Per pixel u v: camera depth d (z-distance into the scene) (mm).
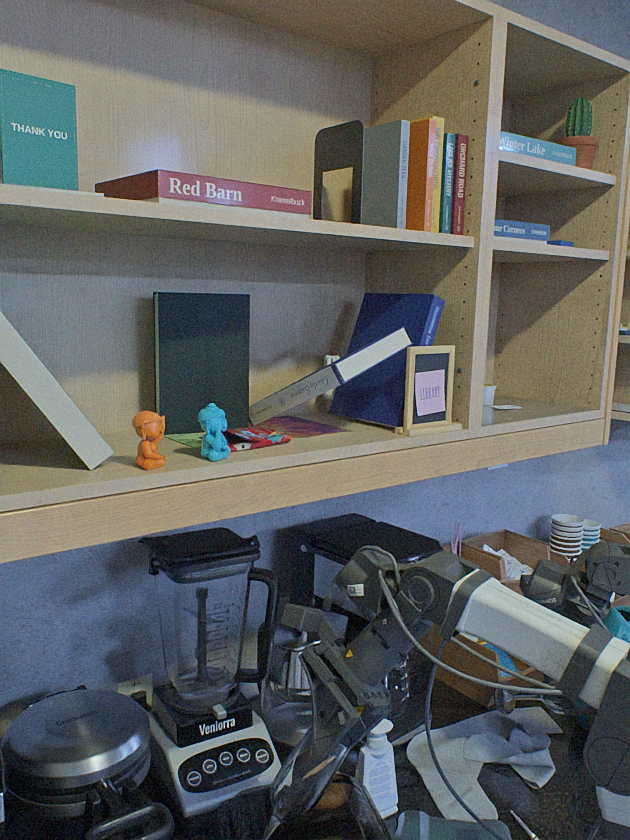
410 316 1365
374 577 870
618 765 701
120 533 955
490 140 1295
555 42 1373
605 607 1100
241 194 1061
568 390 1720
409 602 825
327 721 853
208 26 1256
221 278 1346
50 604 1245
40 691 1257
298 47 1375
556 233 1709
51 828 1130
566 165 1464
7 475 952
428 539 1417
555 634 748
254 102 1334
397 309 1396
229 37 1284
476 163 1308
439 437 1328
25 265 1127
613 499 2396
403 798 1251
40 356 1162
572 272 1685
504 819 1207
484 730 1451
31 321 1145
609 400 1668
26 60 1085
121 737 1061
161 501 986
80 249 1176
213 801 1137
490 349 1866
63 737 1051
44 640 1247
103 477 954
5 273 1111
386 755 1195
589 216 1640
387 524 1504
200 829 1151
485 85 1279
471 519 1938
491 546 1884
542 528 2158
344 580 898
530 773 1318
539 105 1714
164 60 1216
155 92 1215
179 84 1239
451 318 1385
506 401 1760
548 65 1508
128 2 1165
